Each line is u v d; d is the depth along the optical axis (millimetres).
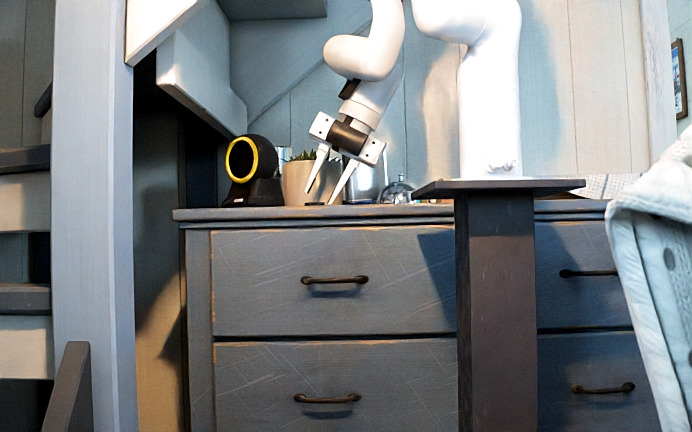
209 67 1334
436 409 1291
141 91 1554
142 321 1774
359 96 1333
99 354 942
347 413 1294
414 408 1292
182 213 1310
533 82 1778
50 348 979
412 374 1295
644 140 1766
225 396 1301
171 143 1792
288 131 1788
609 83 1774
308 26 1757
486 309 1061
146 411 1763
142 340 1771
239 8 1665
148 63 1322
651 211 448
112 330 945
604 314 1291
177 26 1029
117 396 943
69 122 957
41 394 1726
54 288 947
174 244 1781
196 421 1314
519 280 1067
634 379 1284
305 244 1310
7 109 1809
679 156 452
